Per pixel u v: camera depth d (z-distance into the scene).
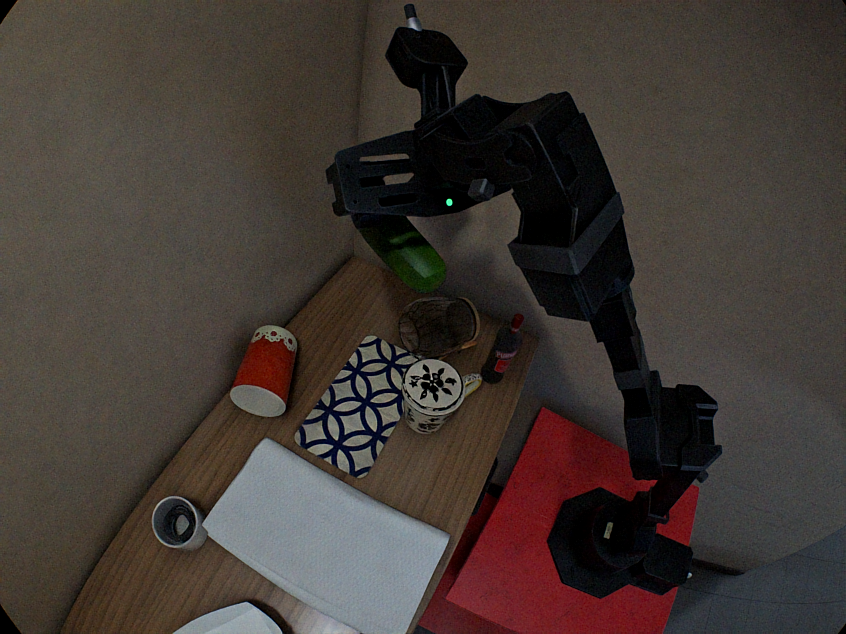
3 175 0.152
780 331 0.503
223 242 0.459
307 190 0.585
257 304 0.590
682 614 1.043
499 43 0.447
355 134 0.634
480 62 0.477
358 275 0.788
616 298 0.227
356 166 0.249
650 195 0.495
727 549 1.026
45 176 0.197
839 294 0.398
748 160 0.386
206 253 0.437
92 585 0.316
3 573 0.150
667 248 0.533
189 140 0.335
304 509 0.477
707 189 0.445
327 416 0.578
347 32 0.469
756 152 0.373
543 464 0.704
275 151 0.473
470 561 0.570
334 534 0.463
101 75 0.202
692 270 0.533
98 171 0.249
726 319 0.551
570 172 0.188
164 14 0.222
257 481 0.488
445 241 0.723
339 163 0.242
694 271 0.532
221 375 0.566
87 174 0.239
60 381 0.276
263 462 0.501
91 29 0.164
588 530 0.559
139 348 0.382
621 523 0.541
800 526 0.767
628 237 0.555
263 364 0.530
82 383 0.307
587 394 0.824
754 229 0.438
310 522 0.468
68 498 0.301
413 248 0.334
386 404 0.608
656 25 0.340
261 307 0.604
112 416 0.363
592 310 0.207
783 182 0.372
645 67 0.384
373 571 0.438
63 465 0.292
